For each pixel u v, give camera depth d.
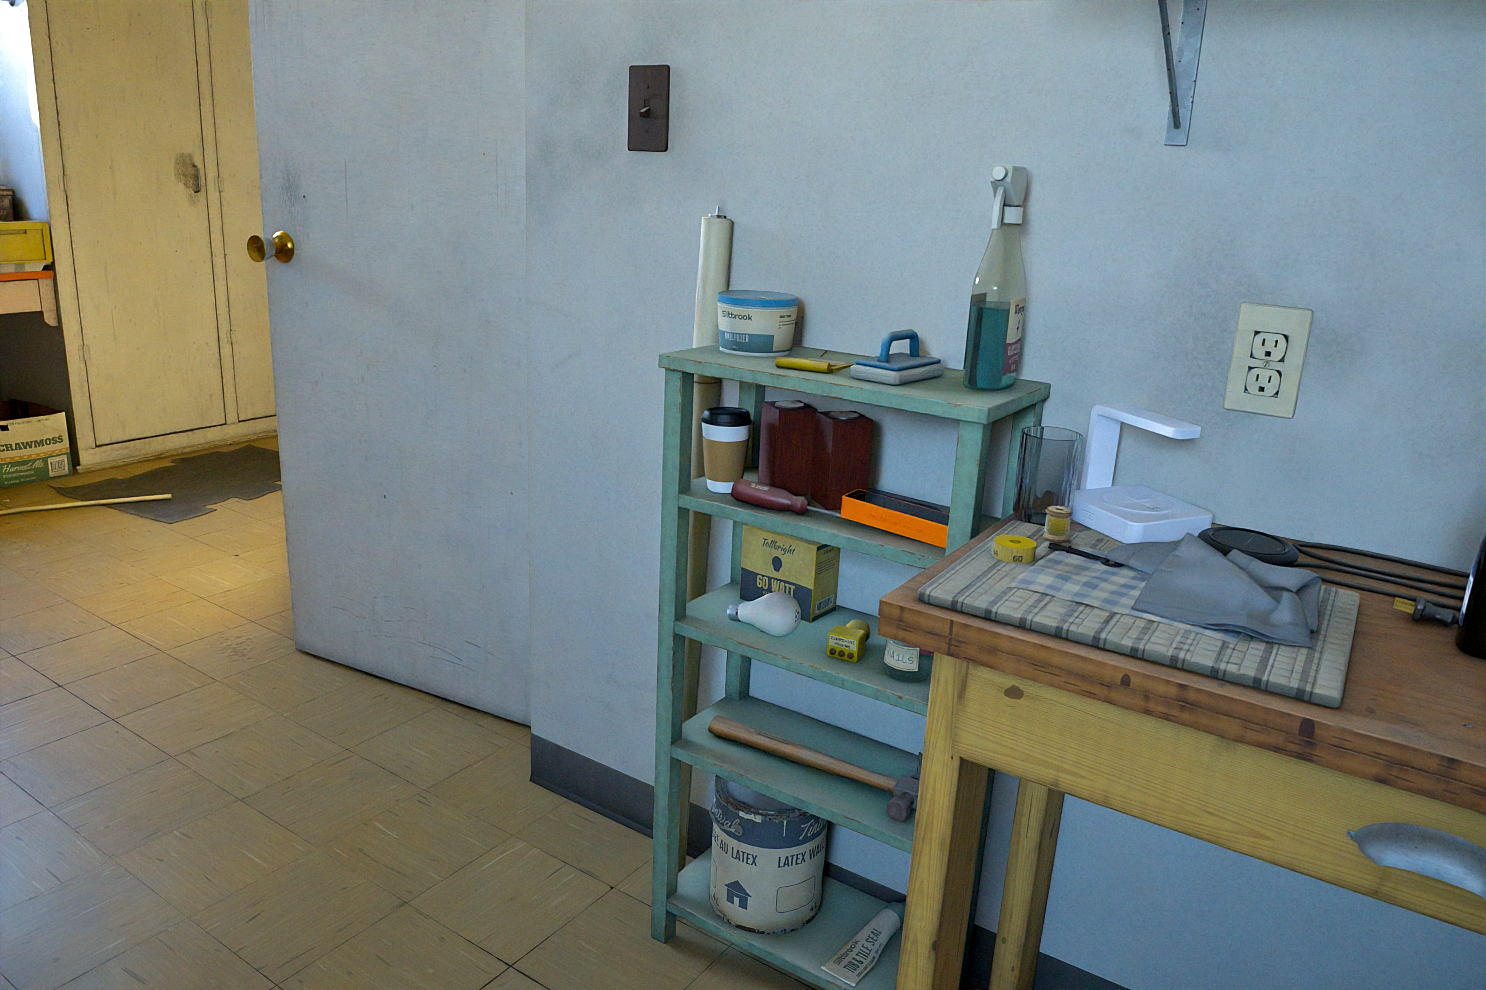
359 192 2.047
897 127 1.327
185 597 2.729
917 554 1.209
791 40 1.382
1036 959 1.447
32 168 3.493
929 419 1.388
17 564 2.880
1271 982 1.288
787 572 1.459
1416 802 0.749
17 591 2.705
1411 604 0.953
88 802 1.846
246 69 3.954
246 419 4.250
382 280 2.072
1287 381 1.136
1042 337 1.281
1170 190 1.165
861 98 1.345
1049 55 1.206
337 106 2.022
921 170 1.321
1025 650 0.871
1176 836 1.319
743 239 1.488
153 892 1.631
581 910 1.653
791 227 1.441
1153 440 1.234
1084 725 0.881
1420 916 1.175
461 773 2.009
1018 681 0.906
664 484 1.395
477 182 1.914
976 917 1.511
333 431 2.233
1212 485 1.207
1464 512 1.072
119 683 2.269
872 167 1.357
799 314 1.463
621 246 1.611
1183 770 0.841
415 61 1.914
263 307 4.214
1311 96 1.070
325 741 2.092
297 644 2.455
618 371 1.667
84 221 3.587
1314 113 1.072
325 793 1.920
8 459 3.496
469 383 2.033
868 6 1.313
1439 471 1.077
